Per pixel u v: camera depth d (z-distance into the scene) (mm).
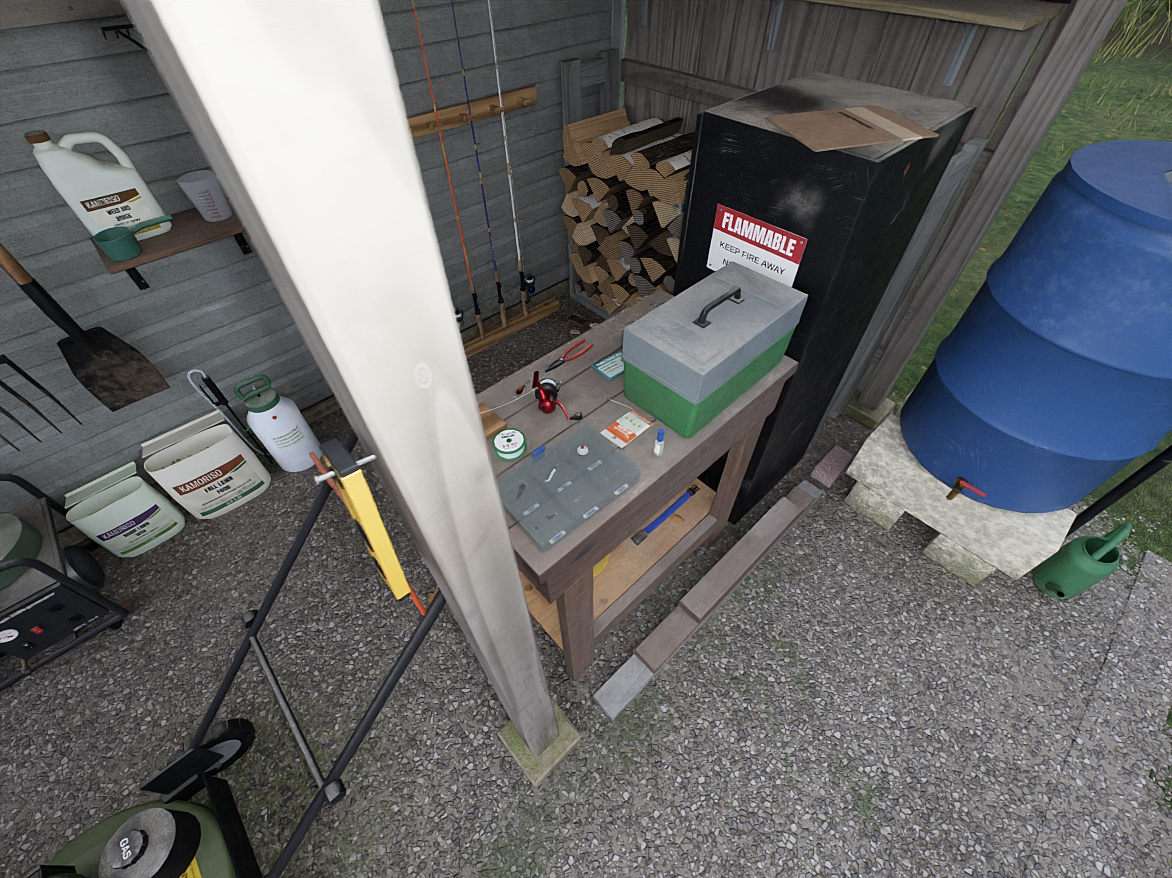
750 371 1202
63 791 1441
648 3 2191
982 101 1567
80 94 1349
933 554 1883
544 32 2119
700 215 1356
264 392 1982
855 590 1823
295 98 235
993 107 1556
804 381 1516
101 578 1769
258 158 238
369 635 1728
